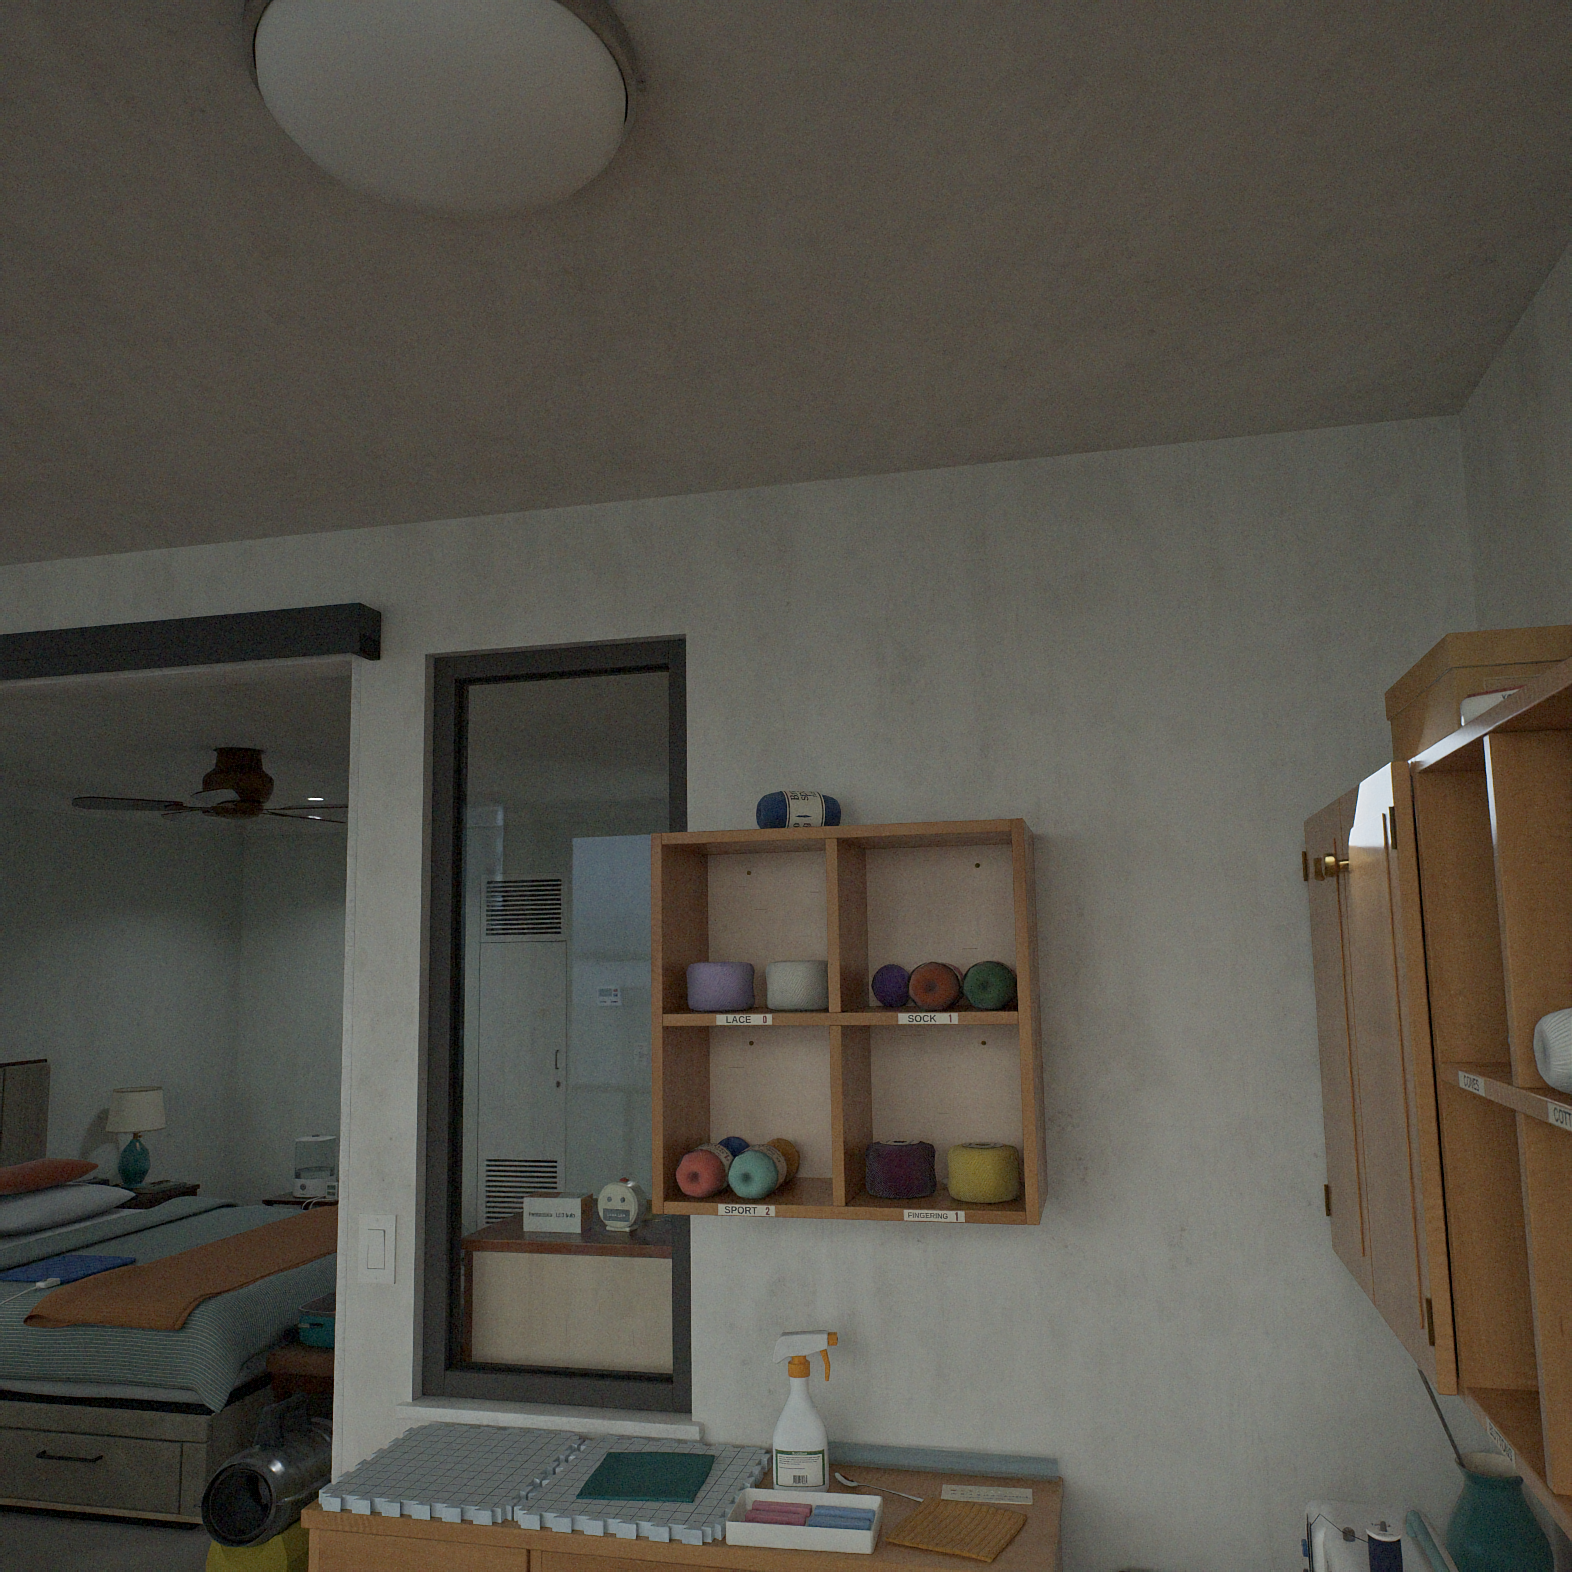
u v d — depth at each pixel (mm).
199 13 1119
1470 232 1499
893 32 1157
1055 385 1886
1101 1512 1950
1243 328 1722
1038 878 2081
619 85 1157
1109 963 2040
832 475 2225
